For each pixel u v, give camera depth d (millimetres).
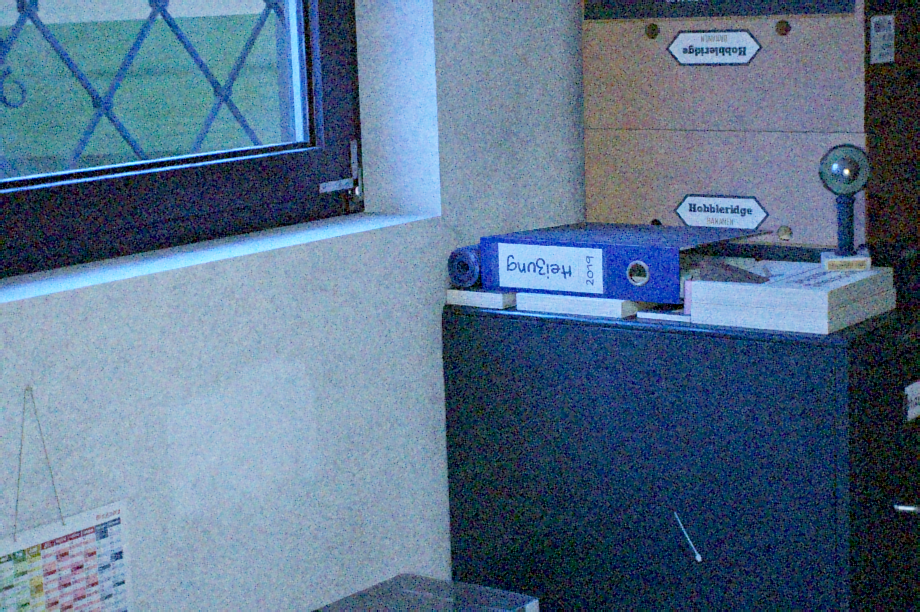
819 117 2688
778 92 2721
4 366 2054
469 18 2701
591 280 2534
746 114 2758
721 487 2432
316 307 2472
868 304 2425
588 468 2553
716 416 2420
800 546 2377
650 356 2465
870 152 2669
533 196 2867
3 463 2062
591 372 2525
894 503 2440
